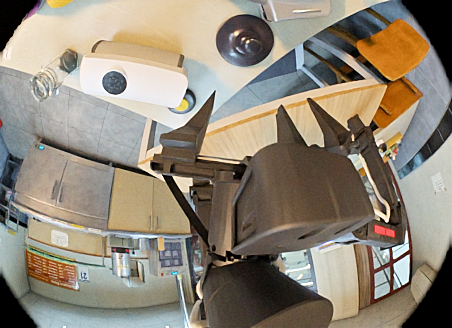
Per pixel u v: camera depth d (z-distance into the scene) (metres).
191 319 0.078
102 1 0.074
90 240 1.259
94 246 1.260
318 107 0.177
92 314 1.119
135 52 0.144
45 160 0.817
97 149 1.319
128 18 0.124
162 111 0.311
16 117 0.436
